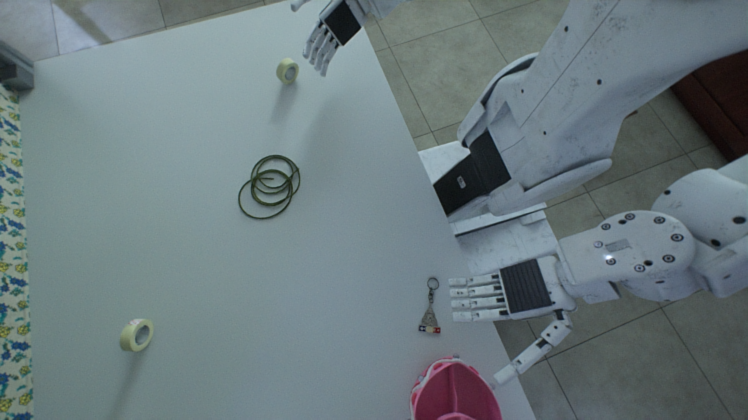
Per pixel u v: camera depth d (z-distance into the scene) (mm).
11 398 494
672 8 223
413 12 1731
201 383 530
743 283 293
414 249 599
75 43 1645
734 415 1191
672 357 1244
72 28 1672
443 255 596
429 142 1504
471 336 555
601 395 1203
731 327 1279
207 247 596
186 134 664
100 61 713
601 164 407
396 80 1603
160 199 622
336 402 524
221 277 580
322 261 590
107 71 706
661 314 1290
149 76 704
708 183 306
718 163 1487
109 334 550
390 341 552
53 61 712
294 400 524
